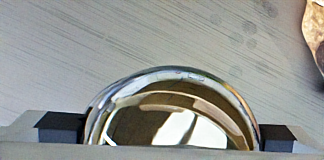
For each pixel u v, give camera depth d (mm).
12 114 161
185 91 103
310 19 194
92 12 171
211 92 106
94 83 171
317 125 209
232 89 111
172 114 101
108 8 173
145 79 101
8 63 160
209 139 104
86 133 98
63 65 167
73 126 105
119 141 97
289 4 202
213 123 104
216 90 107
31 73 163
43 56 164
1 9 159
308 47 206
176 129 101
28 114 108
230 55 192
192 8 186
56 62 166
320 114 209
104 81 173
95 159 66
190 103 103
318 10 191
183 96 102
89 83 170
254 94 196
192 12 186
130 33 176
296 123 204
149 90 100
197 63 187
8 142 69
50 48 165
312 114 208
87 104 170
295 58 203
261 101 198
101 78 172
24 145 68
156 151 73
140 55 178
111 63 174
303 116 206
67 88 167
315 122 208
